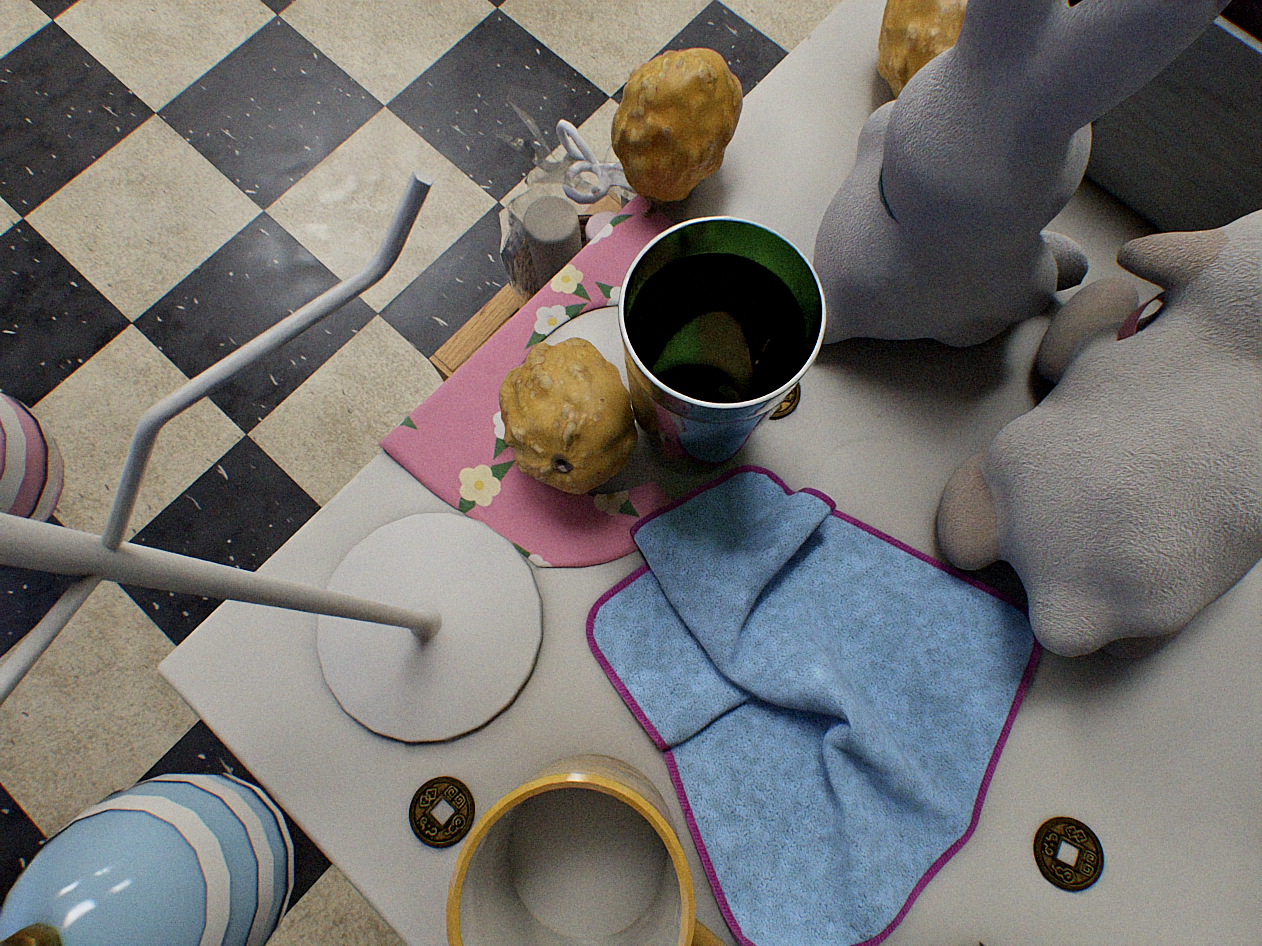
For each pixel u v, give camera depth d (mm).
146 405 1371
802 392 416
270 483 1335
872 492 402
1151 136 395
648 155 398
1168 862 359
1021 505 342
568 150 682
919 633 382
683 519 388
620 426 351
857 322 385
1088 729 373
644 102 385
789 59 468
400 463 405
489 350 421
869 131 362
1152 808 365
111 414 1367
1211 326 313
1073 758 370
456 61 1542
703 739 371
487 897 308
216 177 1482
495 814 273
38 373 1387
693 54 383
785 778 366
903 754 362
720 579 365
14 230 1456
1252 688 377
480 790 368
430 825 363
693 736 371
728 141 402
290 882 166
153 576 163
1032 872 358
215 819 153
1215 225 406
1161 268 324
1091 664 380
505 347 421
